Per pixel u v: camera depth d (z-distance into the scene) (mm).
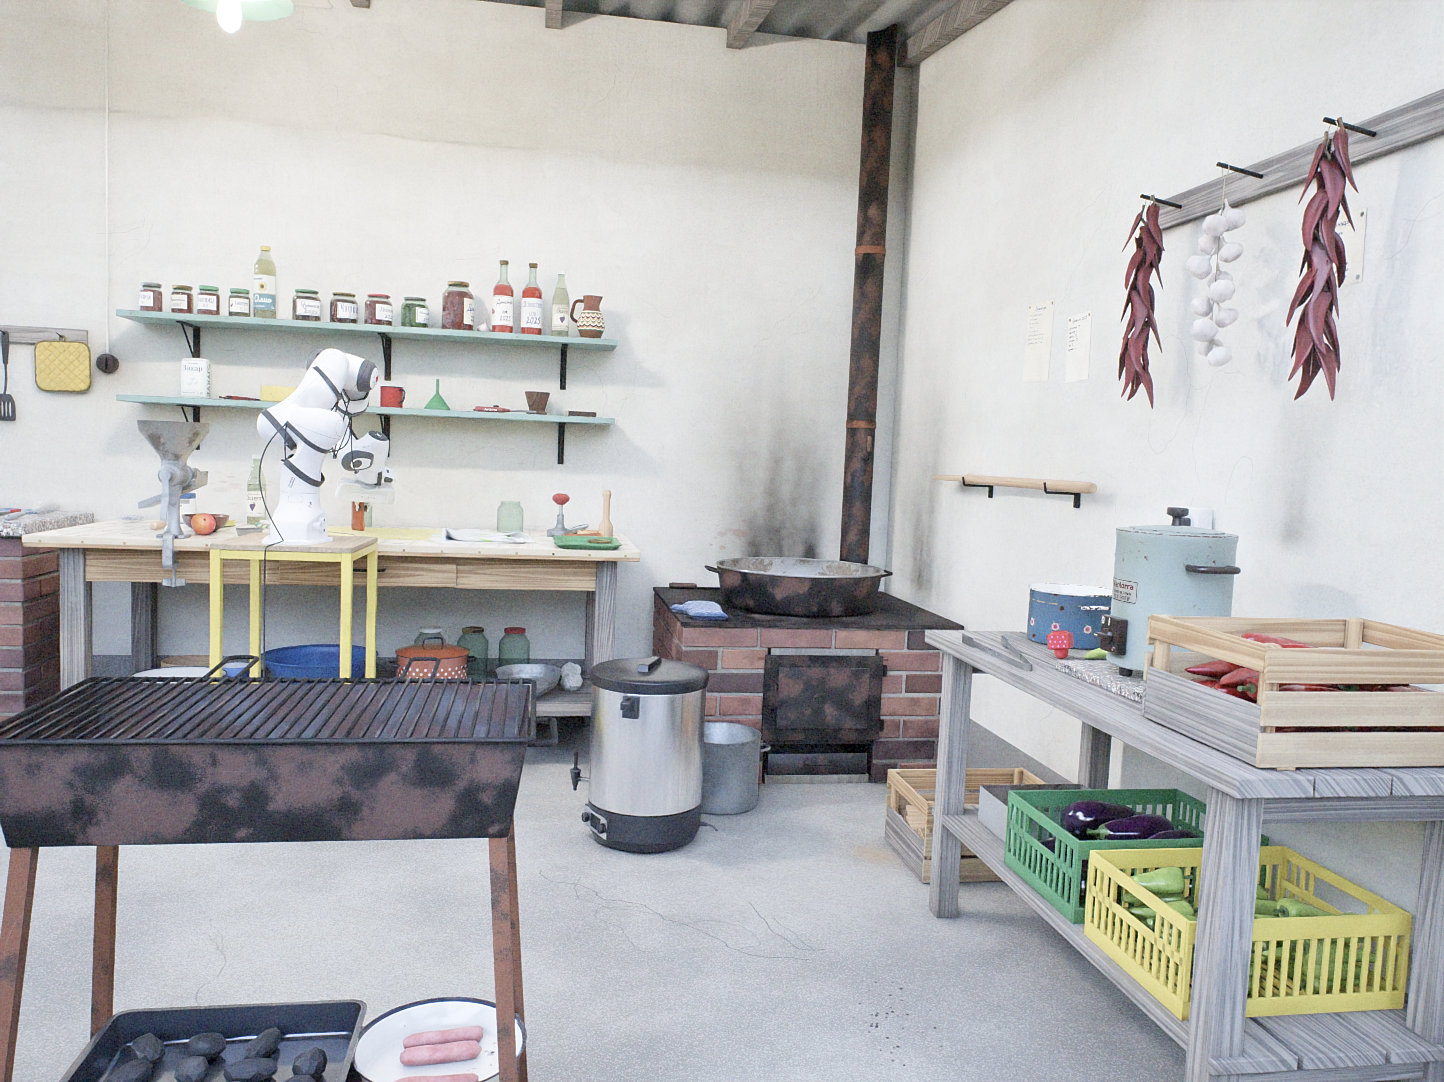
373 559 3285
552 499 3966
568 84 4140
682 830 2940
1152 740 1656
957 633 2600
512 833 1597
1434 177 1784
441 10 4038
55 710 1323
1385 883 1844
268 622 4124
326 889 2604
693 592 4220
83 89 3855
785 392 4392
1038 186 3221
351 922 2432
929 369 4082
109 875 1510
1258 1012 1668
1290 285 2121
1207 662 1746
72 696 1407
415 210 4084
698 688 2932
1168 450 2516
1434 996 1610
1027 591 3216
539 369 4215
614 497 4310
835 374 4422
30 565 3536
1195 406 2418
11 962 1234
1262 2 2229
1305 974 1721
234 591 4093
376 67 4016
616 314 4248
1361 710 1512
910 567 4227
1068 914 1995
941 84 4043
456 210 4110
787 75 4281
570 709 3648
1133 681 1995
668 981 2223
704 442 4353
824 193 4348
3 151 3828
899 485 4383
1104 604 2433
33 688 3598
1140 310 2441
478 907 2539
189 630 4077
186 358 3873
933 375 4039
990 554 3486
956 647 2434
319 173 4015
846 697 3587
